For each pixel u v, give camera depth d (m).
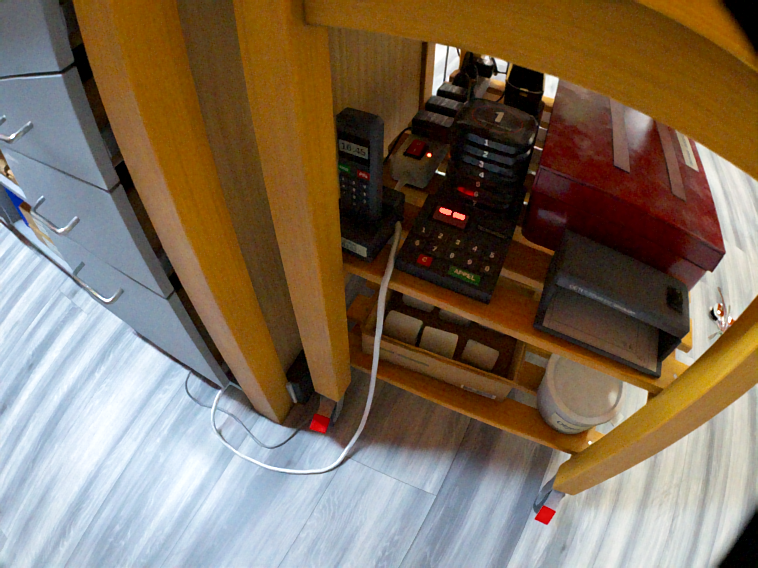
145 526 0.651
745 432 0.669
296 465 0.751
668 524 0.586
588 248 0.409
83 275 0.718
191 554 0.626
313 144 0.331
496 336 0.721
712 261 0.364
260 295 0.574
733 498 0.569
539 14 0.175
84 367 0.870
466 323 0.720
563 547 0.610
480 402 0.652
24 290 1.022
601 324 0.428
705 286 0.974
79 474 0.703
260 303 0.582
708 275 1.000
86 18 0.211
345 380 0.708
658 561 0.536
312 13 0.239
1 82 0.316
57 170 0.400
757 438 0.646
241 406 0.826
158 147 0.302
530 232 0.504
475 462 0.743
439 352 0.667
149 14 0.228
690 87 0.151
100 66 0.247
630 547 0.577
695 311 0.922
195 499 0.699
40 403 0.799
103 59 0.240
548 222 0.475
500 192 0.470
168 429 0.788
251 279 0.538
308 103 0.299
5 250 1.139
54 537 0.594
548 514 0.590
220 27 0.311
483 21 0.195
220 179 0.408
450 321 0.736
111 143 0.336
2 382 0.823
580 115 0.499
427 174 0.560
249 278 0.511
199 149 0.348
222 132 0.381
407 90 0.791
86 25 0.217
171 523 0.662
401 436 0.784
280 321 0.662
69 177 0.389
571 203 0.436
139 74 0.250
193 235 0.386
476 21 0.197
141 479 0.715
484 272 0.455
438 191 0.546
